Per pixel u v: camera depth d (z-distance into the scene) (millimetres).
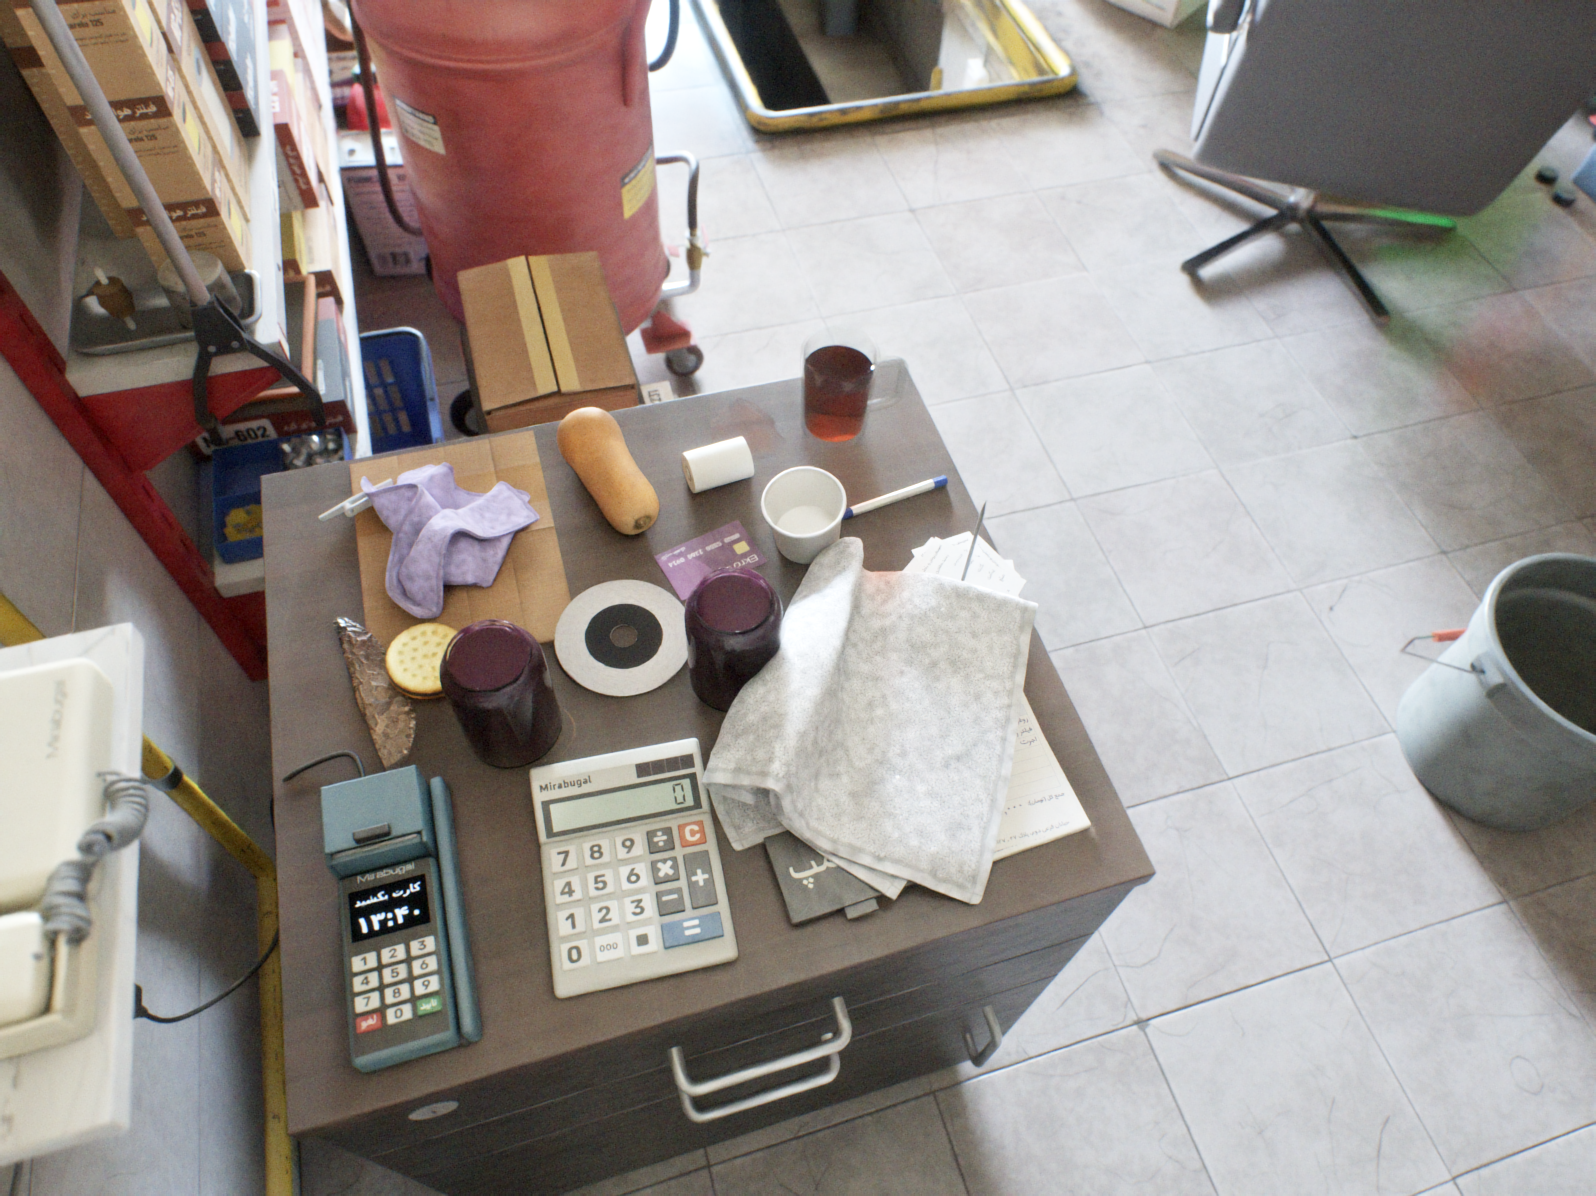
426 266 2102
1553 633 1645
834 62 4462
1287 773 1665
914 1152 1348
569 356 1292
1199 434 2054
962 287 2257
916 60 4252
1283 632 1810
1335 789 1653
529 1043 733
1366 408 2114
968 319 2203
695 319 2165
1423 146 1989
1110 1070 1413
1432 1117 1399
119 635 586
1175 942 1511
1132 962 1493
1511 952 1525
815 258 2286
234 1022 1213
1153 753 1674
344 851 773
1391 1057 1438
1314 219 2370
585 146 1580
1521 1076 1433
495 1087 761
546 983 756
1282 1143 1374
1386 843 1608
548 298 1345
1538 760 1473
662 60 1765
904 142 2531
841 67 4444
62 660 576
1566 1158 1380
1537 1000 1489
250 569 1413
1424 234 2430
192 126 1072
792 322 2174
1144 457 2015
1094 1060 1419
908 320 2193
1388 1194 1347
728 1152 1339
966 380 2105
